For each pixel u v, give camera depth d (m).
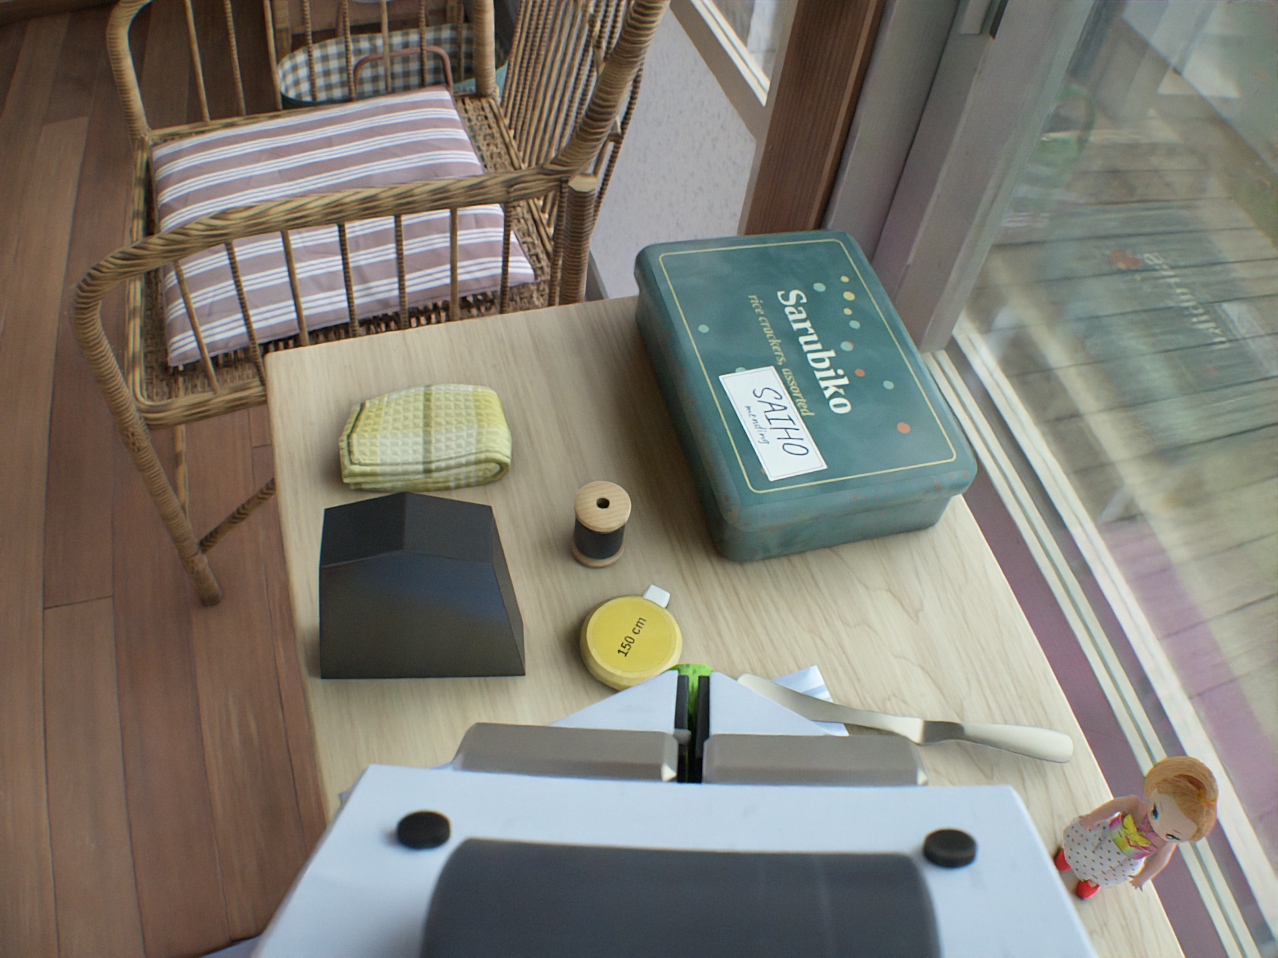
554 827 0.112
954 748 0.501
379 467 0.538
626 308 0.654
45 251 1.595
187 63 1.958
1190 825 0.379
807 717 0.501
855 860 0.084
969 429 0.682
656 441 0.594
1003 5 0.547
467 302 1.110
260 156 1.161
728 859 0.085
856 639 0.533
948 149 0.687
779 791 0.120
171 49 1.988
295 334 1.058
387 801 0.115
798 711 0.503
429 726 0.479
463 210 1.137
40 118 1.818
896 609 0.546
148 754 1.129
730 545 0.537
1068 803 0.488
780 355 0.567
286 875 1.072
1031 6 0.514
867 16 0.642
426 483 0.552
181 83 1.912
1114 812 0.424
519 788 0.120
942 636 0.539
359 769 0.462
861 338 0.582
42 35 2.007
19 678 1.155
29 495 1.313
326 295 1.043
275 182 1.136
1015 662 0.534
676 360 0.558
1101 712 0.577
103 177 1.720
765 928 0.076
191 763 1.132
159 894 1.034
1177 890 0.520
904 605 0.548
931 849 0.104
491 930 0.076
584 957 0.074
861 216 0.781
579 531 0.524
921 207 0.737
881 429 0.544
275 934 0.090
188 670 1.200
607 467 0.580
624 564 0.544
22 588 1.228
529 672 0.502
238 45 2.008
